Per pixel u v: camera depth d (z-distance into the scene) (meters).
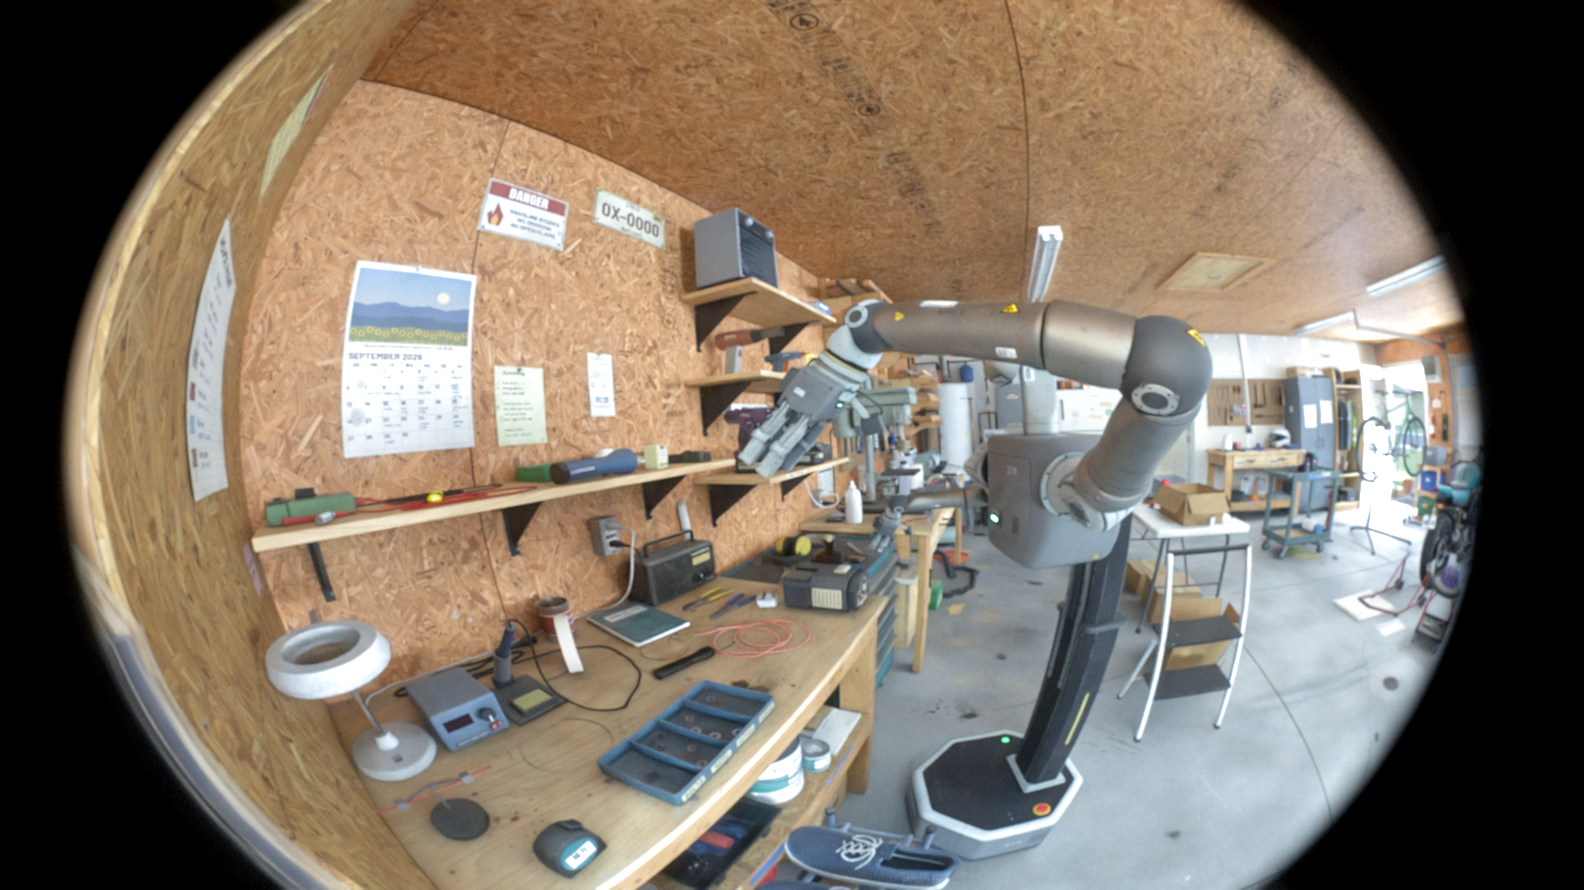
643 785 0.361
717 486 1.440
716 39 0.530
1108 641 0.666
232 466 0.262
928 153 1.046
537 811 0.299
